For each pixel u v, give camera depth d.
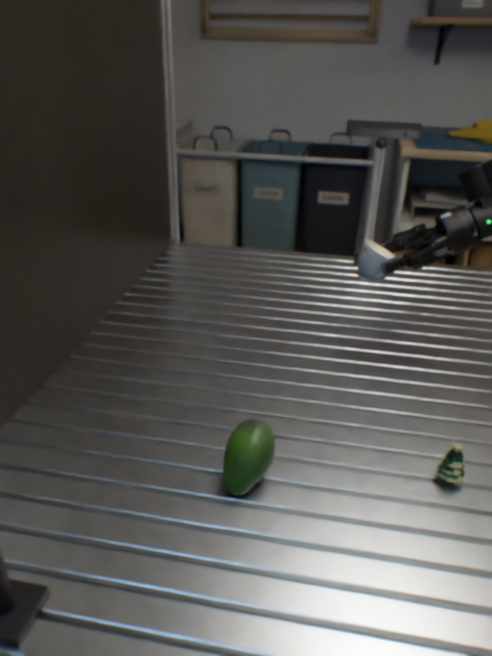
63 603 0.557
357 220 2.353
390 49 2.363
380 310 1.178
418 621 0.548
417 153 1.982
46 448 0.772
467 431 0.816
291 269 1.371
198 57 2.528
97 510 0.674
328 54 2.419
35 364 0.876
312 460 0.754
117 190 1.122
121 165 1.129
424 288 1.282
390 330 1.095
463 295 1.252
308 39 2.389
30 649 0.515
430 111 2.446
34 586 0.560
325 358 0.994
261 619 0.546
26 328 0.838
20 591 0.555
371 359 0.993
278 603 0.562
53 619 0.554
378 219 2.718
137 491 0.695
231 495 0.692
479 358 1.004
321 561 0.608
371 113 2.497
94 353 0.992
